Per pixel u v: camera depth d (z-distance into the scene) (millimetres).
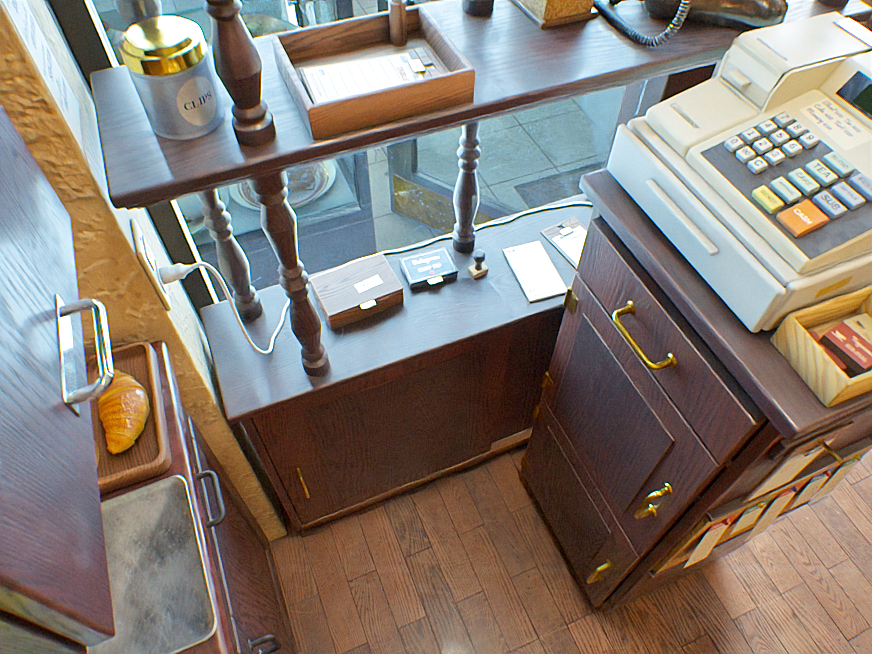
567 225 1334
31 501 353
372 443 1378
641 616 1529
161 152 709
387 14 817
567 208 1371
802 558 1614
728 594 1560
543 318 1308
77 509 413
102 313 511
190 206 1390
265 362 1126
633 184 870
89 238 746
